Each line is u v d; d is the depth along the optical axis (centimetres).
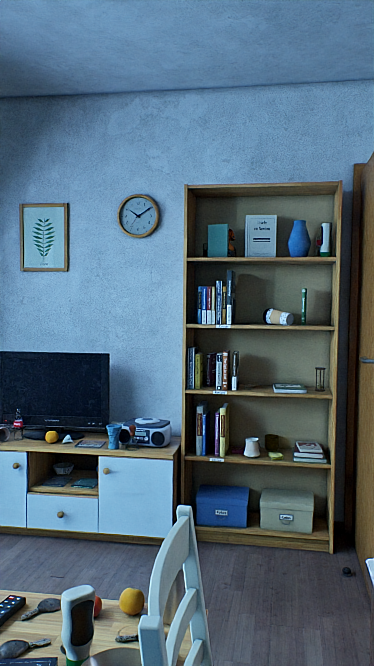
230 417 333.4
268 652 216.2
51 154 344.1
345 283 320.7
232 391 304.6
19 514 314.8
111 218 340.3
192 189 305.7
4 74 311.8
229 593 258.5
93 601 138.3
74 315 347.4
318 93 317.5
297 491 324.3
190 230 314.1
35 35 265.6
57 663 137.8
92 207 341.8
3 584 265.0
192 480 339.2
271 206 323.0
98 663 133.2
